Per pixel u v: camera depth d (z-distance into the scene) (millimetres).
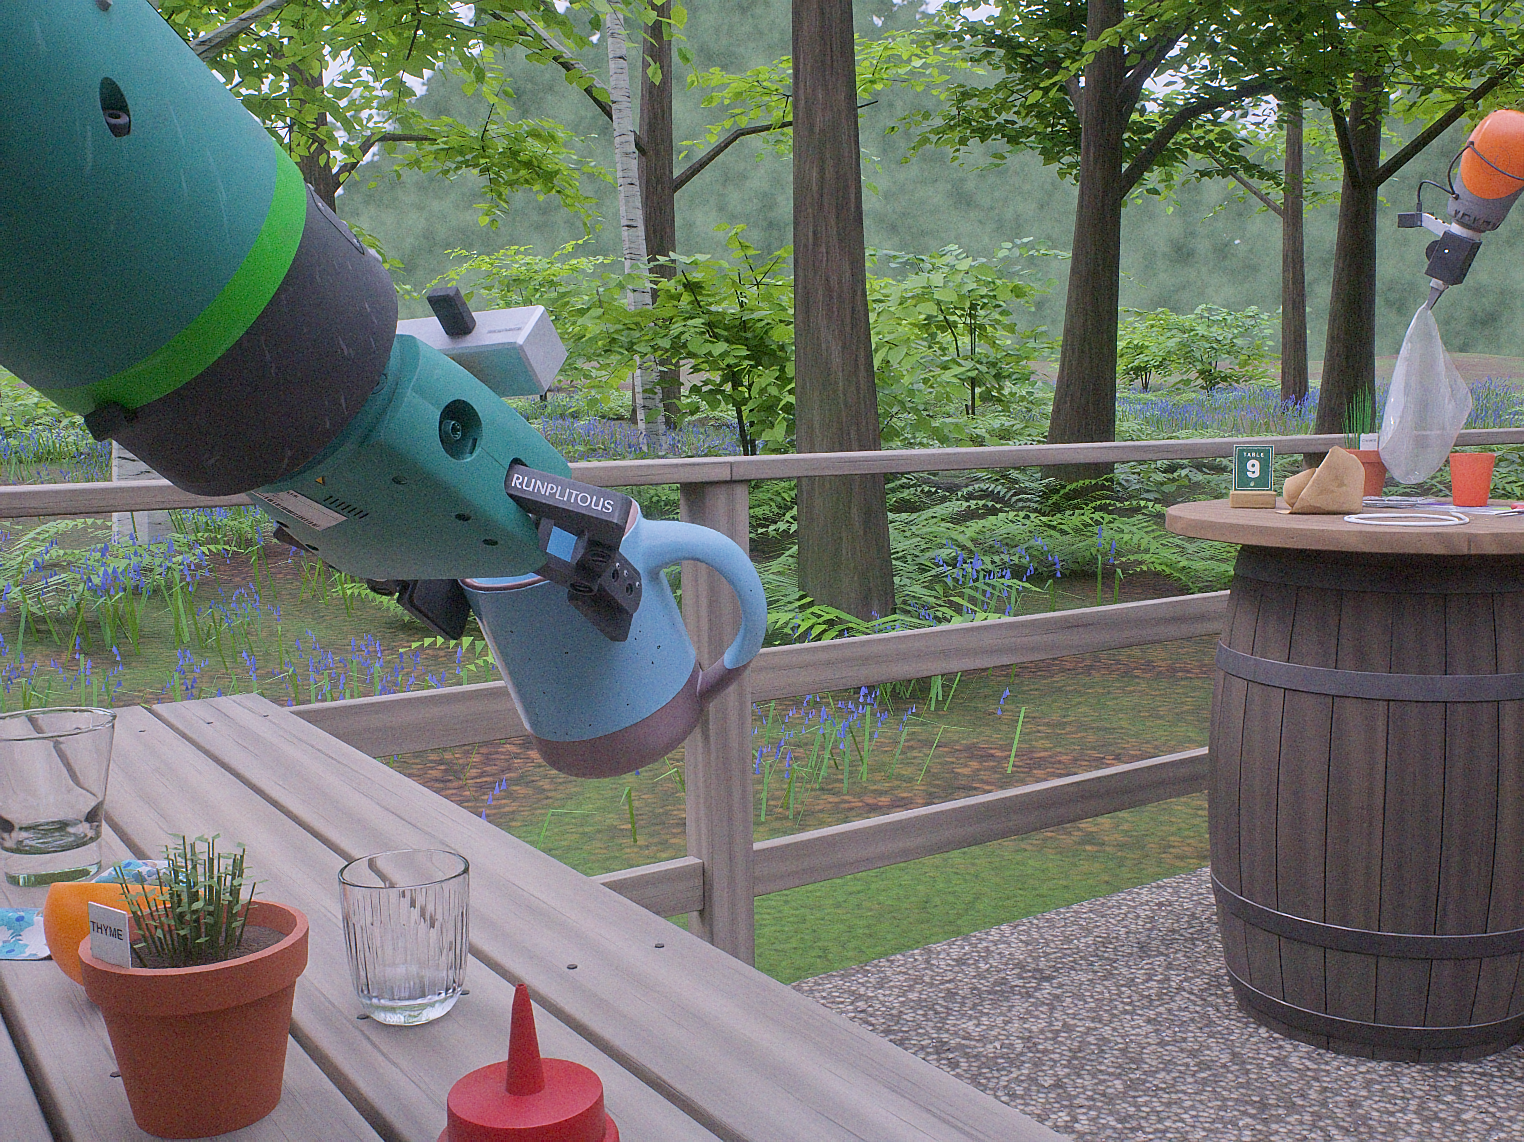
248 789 1493
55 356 410
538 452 551
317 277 447
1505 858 2416
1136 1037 2638
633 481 2479
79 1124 793
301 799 1454
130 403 429
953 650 2961
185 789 1494
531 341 557
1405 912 2435
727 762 2653
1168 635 3313
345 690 5207
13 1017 962
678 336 12351
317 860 1259
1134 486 12067
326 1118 801
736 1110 808
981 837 3050
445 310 561
